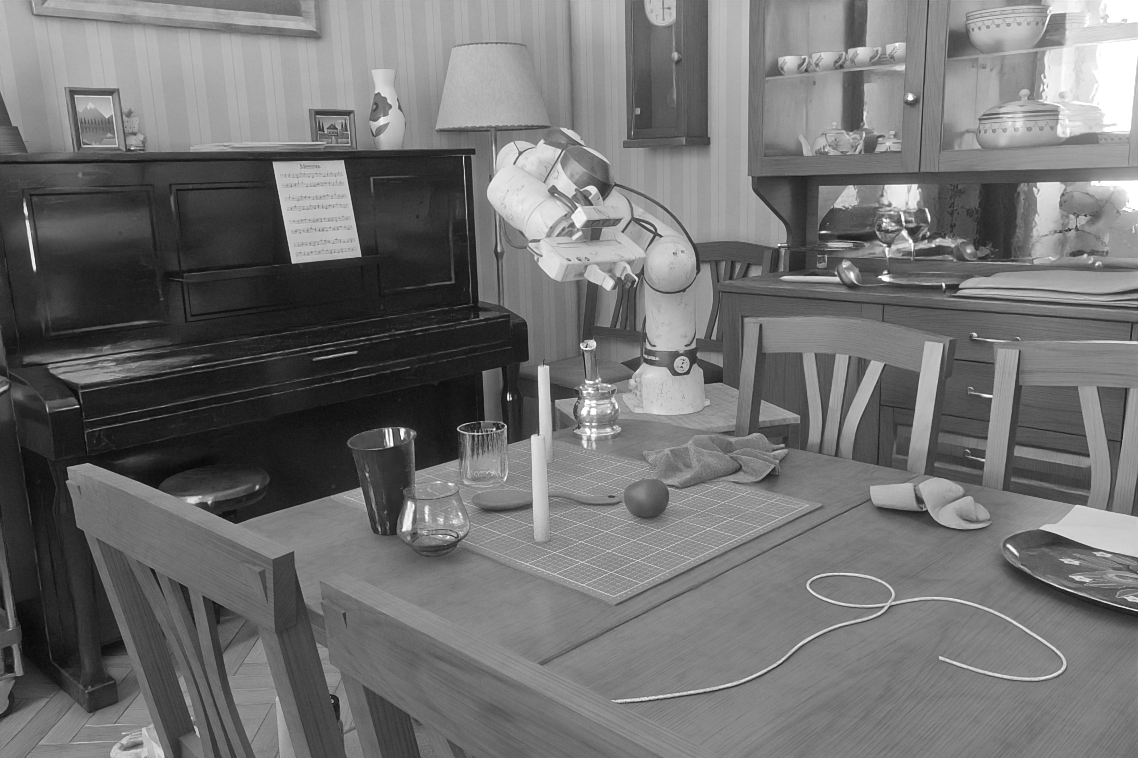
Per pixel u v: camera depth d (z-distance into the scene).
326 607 0.770
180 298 2.691
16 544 2.613
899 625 1.093
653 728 0.550
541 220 1.606
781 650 1.045
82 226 2.496
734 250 3.655
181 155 2.627
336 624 0.767
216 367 2.529
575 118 4.137
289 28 3.193
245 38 3.118
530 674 0.597
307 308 2.962
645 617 1.130
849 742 0.880
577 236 1.585
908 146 2.818
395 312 3.180
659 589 1.202
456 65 3.418
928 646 1.045
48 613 2.556
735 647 1.054
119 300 2.580
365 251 3.077
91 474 1.063
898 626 1.091
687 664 1.022
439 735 0.693
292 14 3.207
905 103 2.773
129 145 2.822
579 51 4.059
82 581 2.392
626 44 3.702
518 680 0.591
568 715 0.567
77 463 2.353
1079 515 1.402
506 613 1.151
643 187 3.945
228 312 2.783
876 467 1.644
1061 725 0.899
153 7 2.903
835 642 1.059
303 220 2.877
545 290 4.157
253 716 2.388
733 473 1.628
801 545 1.324
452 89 3.421
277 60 3.200
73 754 2.266
